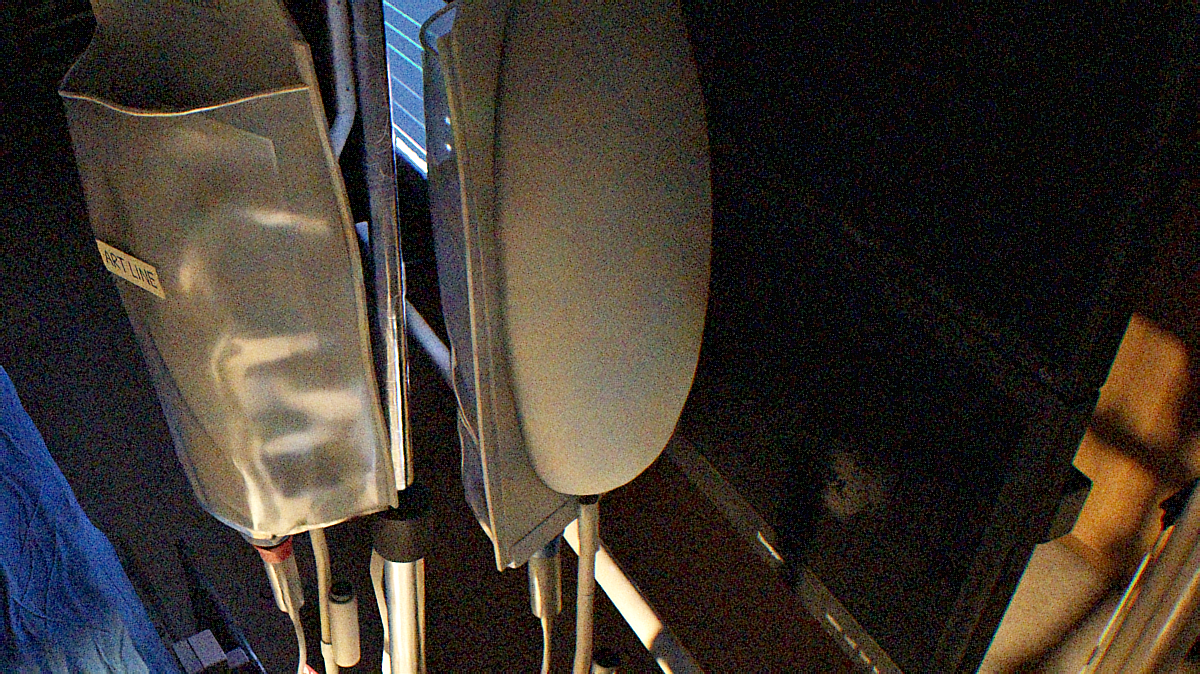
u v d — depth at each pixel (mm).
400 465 644
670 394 449
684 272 415
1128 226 566
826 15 767
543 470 479
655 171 387
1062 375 647
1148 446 1827
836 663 2095
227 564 2666
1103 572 2074
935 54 677
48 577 1486
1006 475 721
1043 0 578
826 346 891
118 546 2787
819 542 975
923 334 771
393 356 595
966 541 781
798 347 929
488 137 393
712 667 2161
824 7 767
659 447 475
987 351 708
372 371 482
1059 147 602
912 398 803
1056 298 638
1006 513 728
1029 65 604
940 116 691
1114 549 1969
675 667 1115
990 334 701
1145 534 1888
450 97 379
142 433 3099
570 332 419
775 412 991
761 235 935
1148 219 562
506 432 462
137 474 2975
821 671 2090
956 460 771
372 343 3192
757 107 884
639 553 2421
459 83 376
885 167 759
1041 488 698
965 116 669
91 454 3076
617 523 2500
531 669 2260
